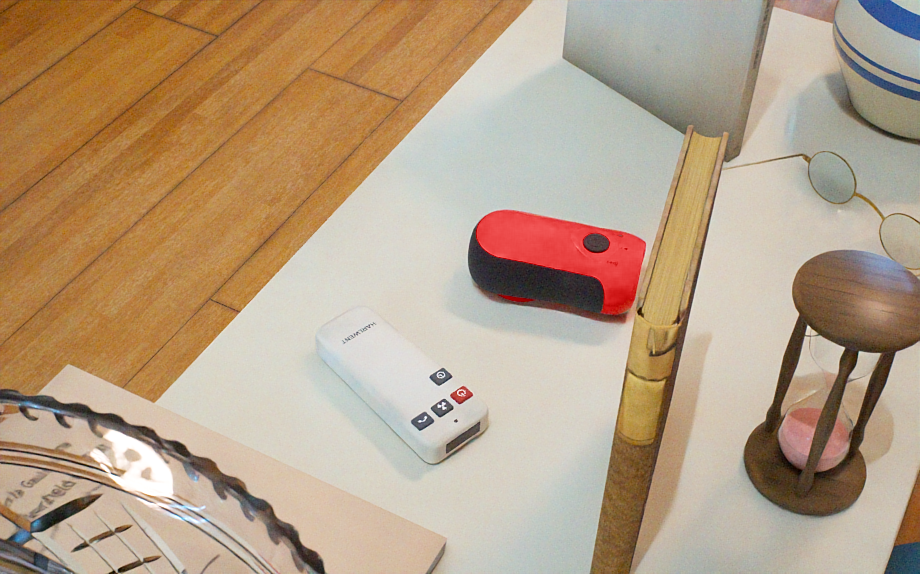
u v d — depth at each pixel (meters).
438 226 0.796
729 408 0.694
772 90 0.911
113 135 1.628
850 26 0.838
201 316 1.399
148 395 1.316
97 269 1.449
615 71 0.895
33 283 1.430
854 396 0.703
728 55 0.804
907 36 0.806
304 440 0.671
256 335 0.724
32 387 1.319
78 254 1.466
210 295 1.423
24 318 1.391
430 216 0.803
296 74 1.735
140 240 1.486
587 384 0.704
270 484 0.634
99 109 1.667
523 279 0.726
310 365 0.709
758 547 0.629
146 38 1.789
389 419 0.670
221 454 0.647
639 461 0.536
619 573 0.597
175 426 0.659
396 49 1.784
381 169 0.835
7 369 1.336
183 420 0.662
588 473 0.660
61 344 1.364
